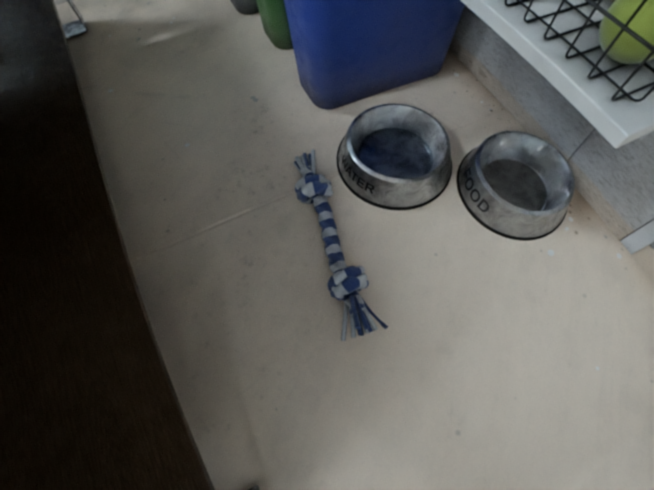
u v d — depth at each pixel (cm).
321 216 59.7
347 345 54.0
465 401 50.7
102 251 42.3
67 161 48.0
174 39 82.8
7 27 60.4
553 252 60.0
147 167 67.1
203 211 63.1
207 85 75.8
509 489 45.9
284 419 49.8
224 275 58.4
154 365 37.0
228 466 47.2
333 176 66.1
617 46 30.3
